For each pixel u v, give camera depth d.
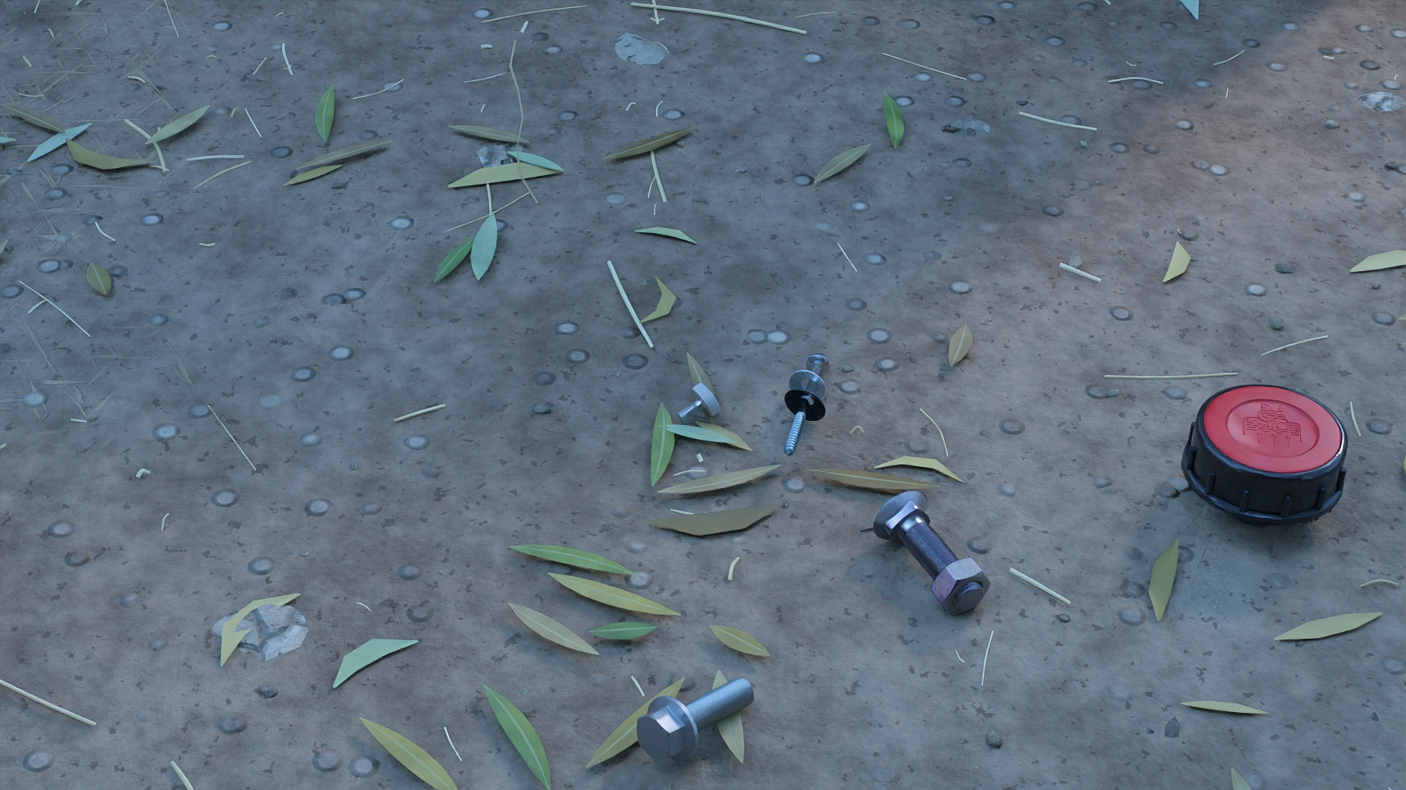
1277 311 1.146
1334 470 0.991
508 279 1.152
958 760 0.912
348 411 1.070
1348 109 1.292
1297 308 1.148
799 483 1.038
